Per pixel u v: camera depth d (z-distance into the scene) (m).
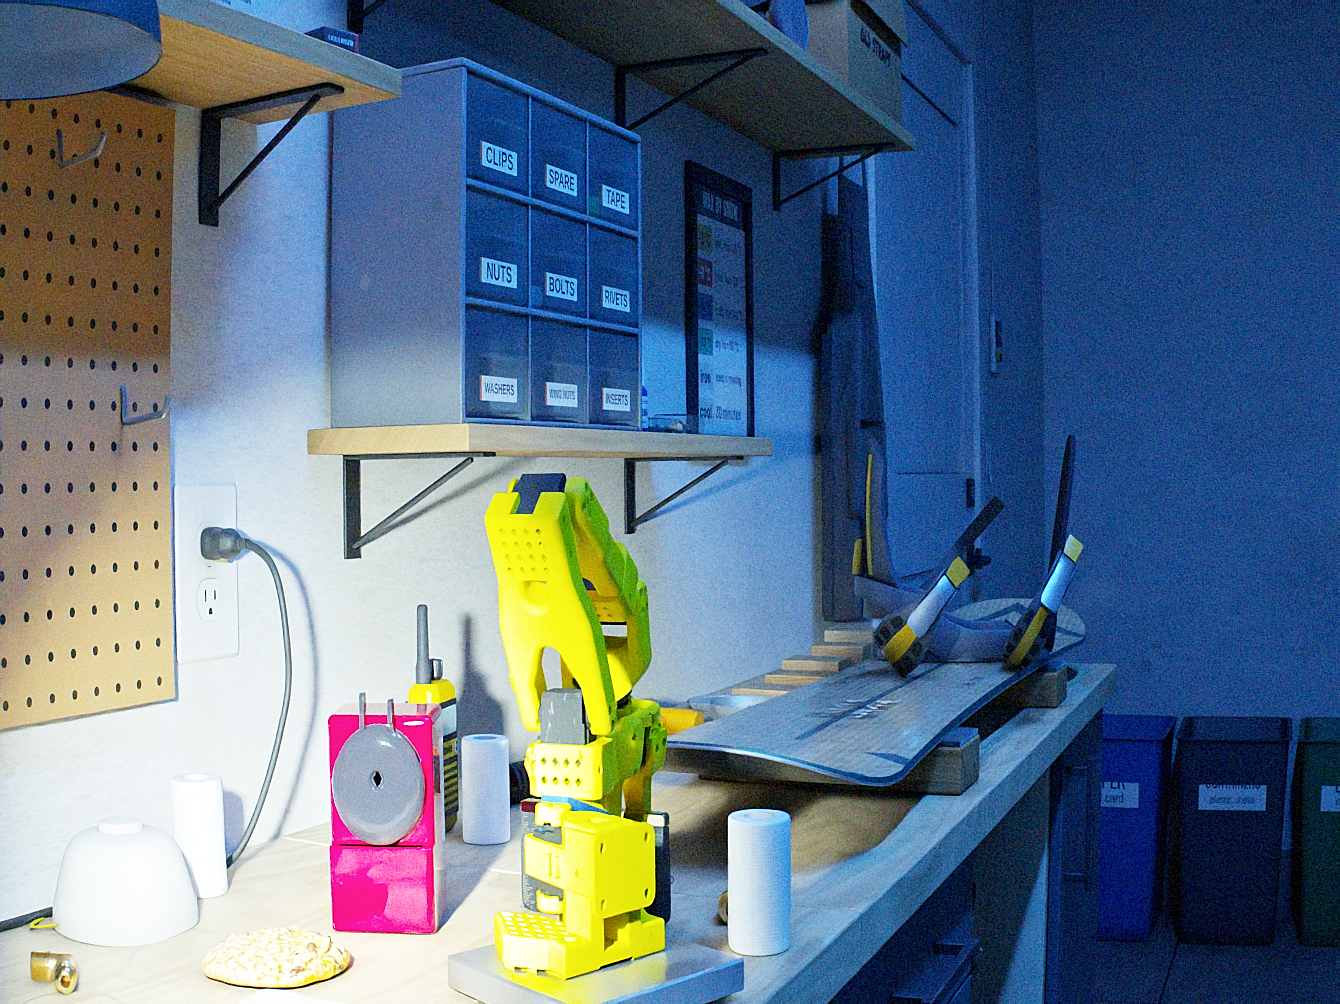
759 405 2.533
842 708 1.690
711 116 2.329
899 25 2.491
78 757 1.131
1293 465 4.682
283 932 0.991
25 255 1.048
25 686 1.049
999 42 4.455
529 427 1.442
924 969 1.410
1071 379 4.998
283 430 1.386
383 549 1.539
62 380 1.088
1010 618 2.510
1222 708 4.792
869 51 2.356
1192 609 4.834
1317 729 4.613
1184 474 4.840
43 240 1.065
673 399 2.210
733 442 1.920
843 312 2.780
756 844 1.025
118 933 1.005
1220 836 4.372
